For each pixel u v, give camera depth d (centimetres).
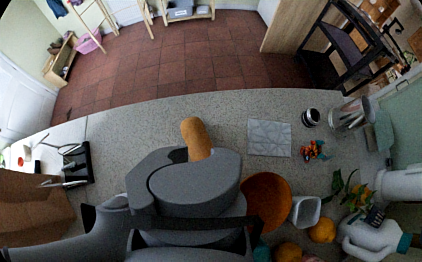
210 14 154.2
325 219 22.1
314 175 28.6
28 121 72.2
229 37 151.4
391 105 34.0
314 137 30.8
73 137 28.9
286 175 28.6
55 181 23.1
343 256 21.9
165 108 31.4
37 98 86.9
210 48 145.6
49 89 109.6
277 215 23.5
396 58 32.6
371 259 7.6
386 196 23.5
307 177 28.5
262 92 33.0
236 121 31.1
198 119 27.0
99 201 25.5
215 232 5.0
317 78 120.0
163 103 31.7
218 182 6.9
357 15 40.1
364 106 23.2
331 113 31.4
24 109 62.8
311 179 28.4
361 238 14.8
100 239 10.2
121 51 145.6
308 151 26.3
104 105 126.9
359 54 77.4
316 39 114.5
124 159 28.4
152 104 31.5
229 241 5.1
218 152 11.9
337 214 26.0
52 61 92.9
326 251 23.2
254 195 26.8
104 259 8.9
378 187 28.4
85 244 7.9
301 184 28.2
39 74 81.9
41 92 93.6
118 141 29.3
